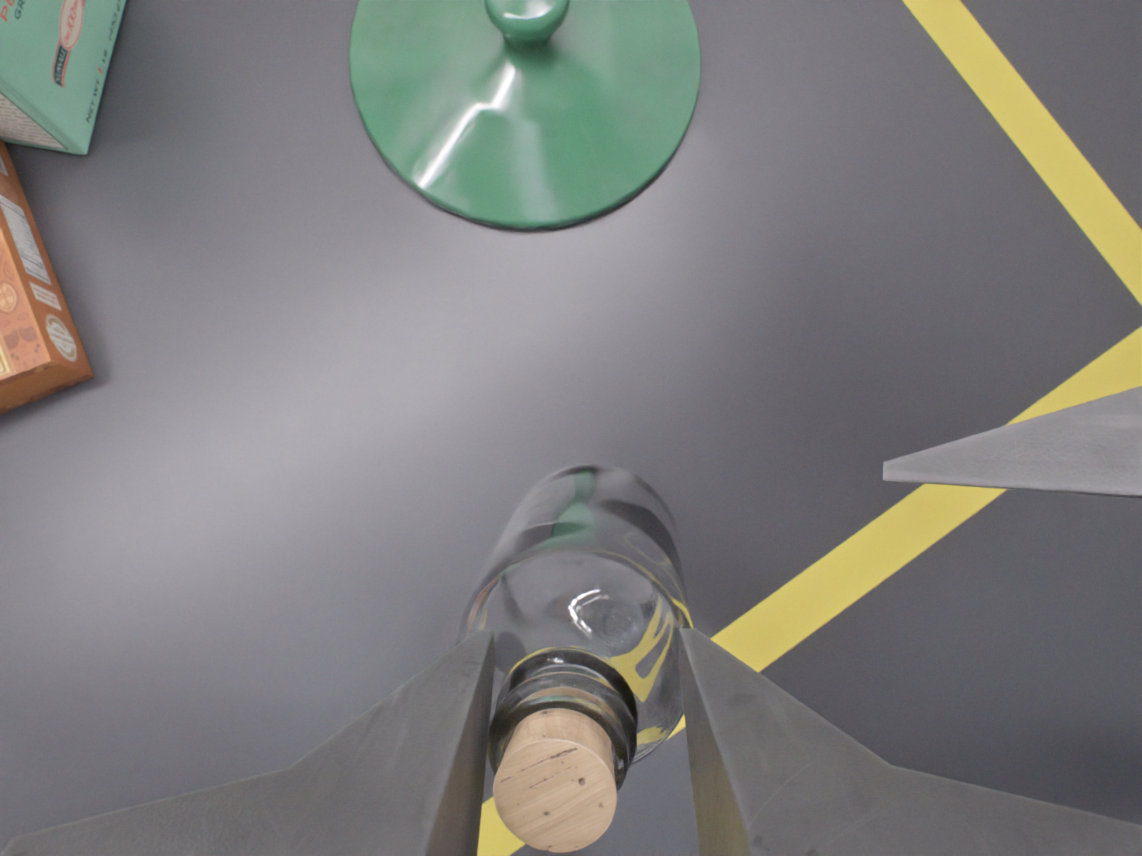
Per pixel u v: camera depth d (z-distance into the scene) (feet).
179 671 1.242
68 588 1.248
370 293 1.321
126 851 0.247
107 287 1.301
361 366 1.307
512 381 1.316
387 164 1.346
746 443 1.323
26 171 1.316
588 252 1.346
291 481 1.281
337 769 0.290
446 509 1.288
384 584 1.271
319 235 1.327
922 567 1.314
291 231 1.326
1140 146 1.414
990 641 1.306
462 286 1.329
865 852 0.242
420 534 1.282
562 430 1.311
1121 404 0.323
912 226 1.377
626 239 1.351
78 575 1.250
